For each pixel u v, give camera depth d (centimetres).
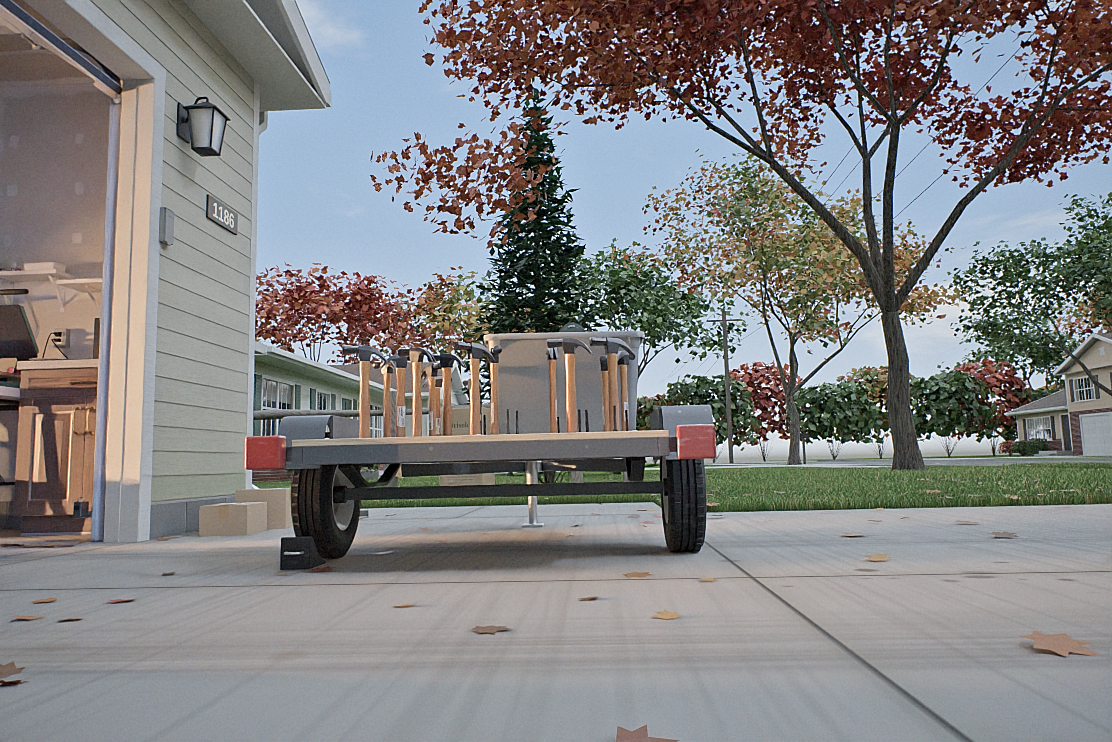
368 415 229.9
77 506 351.9
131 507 348.5
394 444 214.7
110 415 353.5
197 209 408.5
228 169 444.8
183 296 391.7
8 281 463.7
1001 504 440.1
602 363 270.6
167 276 377.2
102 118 476.2
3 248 469.9
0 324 427.0
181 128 391.7
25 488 395.2
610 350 227.1
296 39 473.3
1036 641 119.9
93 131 475.5
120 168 367.0
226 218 437.3
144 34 364.2
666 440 210.9
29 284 466.3
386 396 262.0
